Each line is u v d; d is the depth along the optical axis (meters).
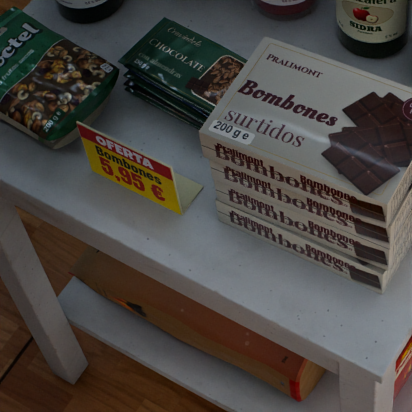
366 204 0.976
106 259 1.576
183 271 1.110
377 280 1.080
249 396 1.588
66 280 1.860
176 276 1.120
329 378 1.605
